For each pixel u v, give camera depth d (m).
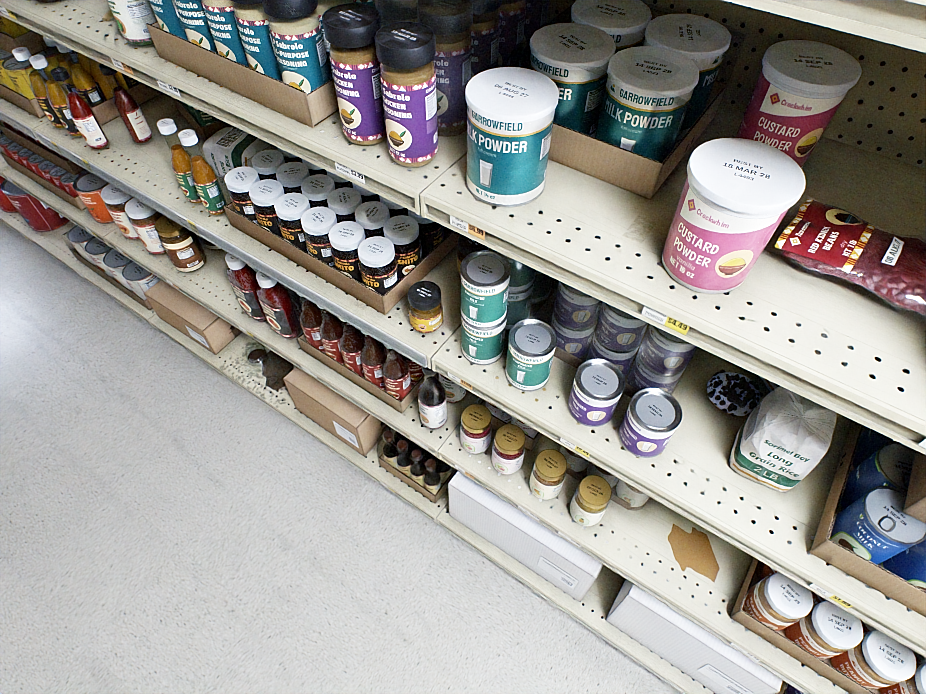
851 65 0.680
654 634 1.298
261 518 1.730
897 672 0.933
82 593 1.603
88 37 0.984
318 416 1.688
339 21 0.680
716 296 0.634
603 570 1.496
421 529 1.711
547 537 1.333
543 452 1.177
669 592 1.125
